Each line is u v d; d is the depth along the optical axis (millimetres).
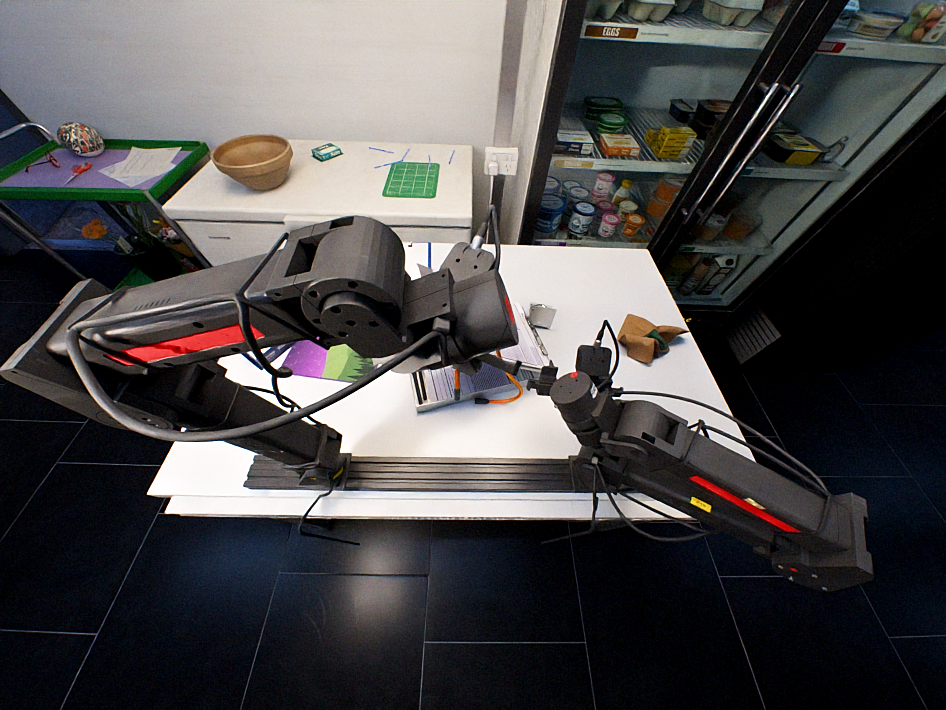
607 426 426
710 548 1317
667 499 456
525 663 1097
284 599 1177
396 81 1410
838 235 1313
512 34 857
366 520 1340
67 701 999
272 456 424
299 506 590
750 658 1117
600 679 1078
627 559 1286
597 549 1304
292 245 200
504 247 1054
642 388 757
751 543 418
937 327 1451
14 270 2146
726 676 1089
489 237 1402
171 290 212
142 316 181
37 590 1160
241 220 1207
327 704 1023
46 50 1313
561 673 1084
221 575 1212
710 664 1106
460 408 712
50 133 1485
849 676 1093
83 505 1332
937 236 1044
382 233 204
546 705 1038
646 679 1080
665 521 1373
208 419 316
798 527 344
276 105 1487
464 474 601
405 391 733
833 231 1331
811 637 1154
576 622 1166
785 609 1202
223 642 1101
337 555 1264
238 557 1248
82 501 1341
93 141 1400
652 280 983
